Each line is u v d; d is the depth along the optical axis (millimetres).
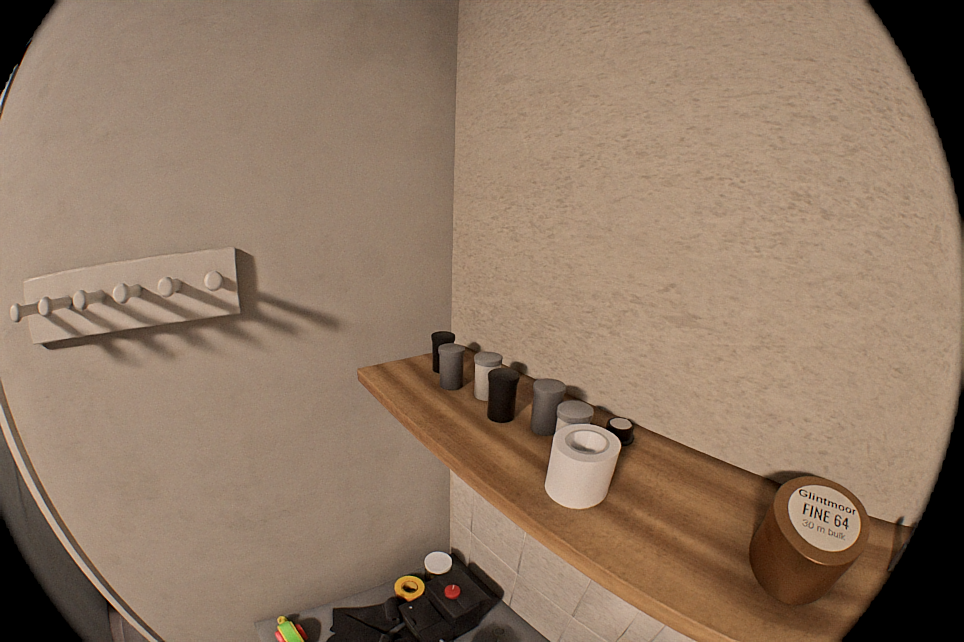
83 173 255
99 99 238
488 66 495
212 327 421
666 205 321
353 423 585
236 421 460
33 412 225
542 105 428
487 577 672
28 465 204
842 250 176
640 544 205
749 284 259
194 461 420
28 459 210
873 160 129
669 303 334
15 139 138
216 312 406
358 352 568
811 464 199
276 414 499
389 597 634
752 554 157
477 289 593
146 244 342
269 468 502
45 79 145
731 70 224
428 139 562
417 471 691
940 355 74
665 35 267
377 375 506
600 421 387
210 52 323
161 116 311
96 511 295
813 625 65
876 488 124
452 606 528
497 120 501
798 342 220
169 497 392
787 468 221
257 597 502
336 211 501
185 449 410
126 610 292
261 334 468
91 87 221
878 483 124
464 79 546
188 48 300
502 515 600
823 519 122
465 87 547
